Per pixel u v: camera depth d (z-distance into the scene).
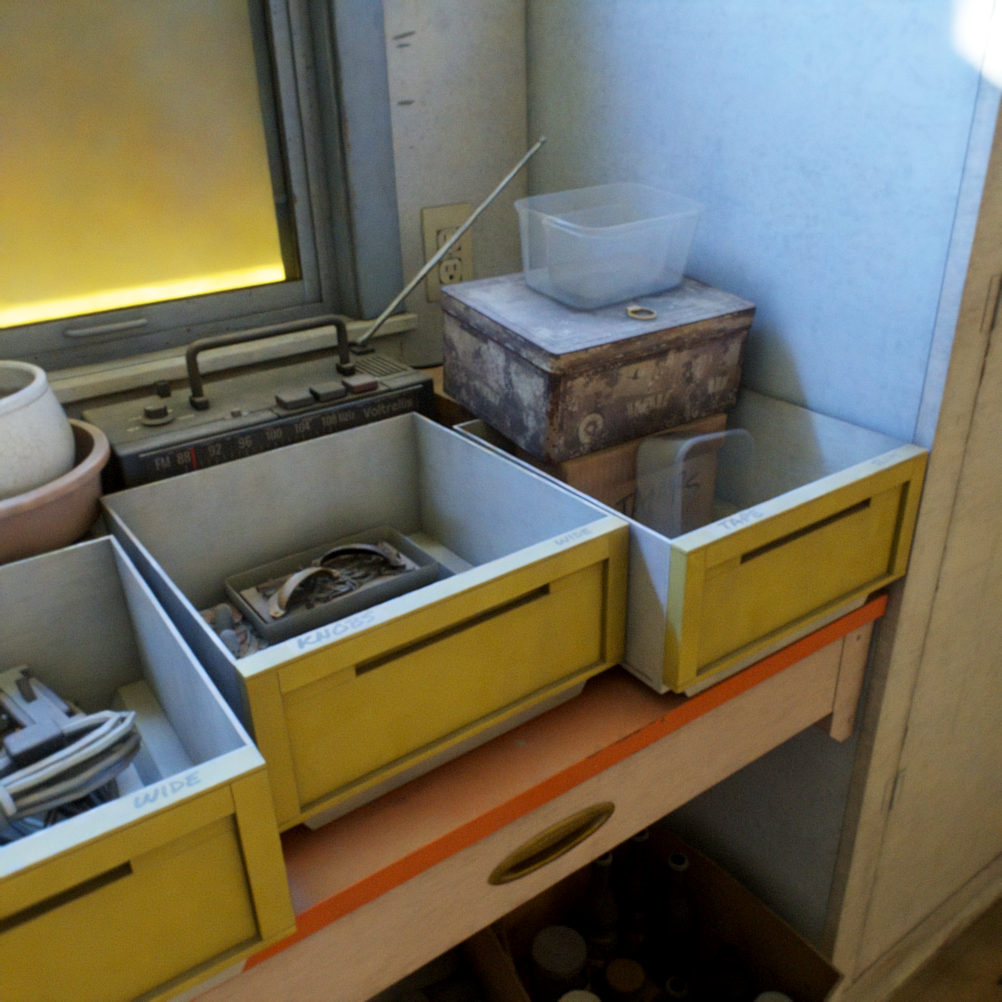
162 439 0.863
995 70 0.723
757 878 1.251
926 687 1.043
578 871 1.358
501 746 0.754
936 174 0.783
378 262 1.131
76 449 0.875
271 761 0.609
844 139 0.843
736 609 0.775
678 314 0.910
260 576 0.925
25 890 0.449
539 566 0.696
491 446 0.892
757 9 0.878
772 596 0.800
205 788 0.488
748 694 0.870
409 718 0.680
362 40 1.025
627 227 1.103
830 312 0.907
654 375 0.904
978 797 1.279
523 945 1.353
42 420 0.762
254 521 0.911
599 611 0.768
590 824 0.797
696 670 0.773
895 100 0.794
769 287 0.958
